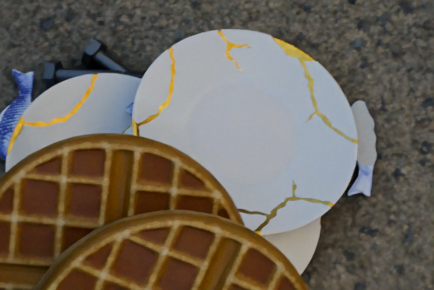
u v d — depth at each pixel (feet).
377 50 2.315
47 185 1.768
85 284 1.687
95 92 2.137
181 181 1.796
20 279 1.798
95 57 2.260
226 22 2.353
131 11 2.370
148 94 2.071
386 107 2.253
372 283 2.082
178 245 1.697
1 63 2.316
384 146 2.213
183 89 2.117
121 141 1.767
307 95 2.175
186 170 1.793
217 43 2.173
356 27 2.342
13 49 2.331
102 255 1.681
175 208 1.803
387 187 2.172
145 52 2.322
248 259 1.719
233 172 2.062
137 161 1.776
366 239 2.123
